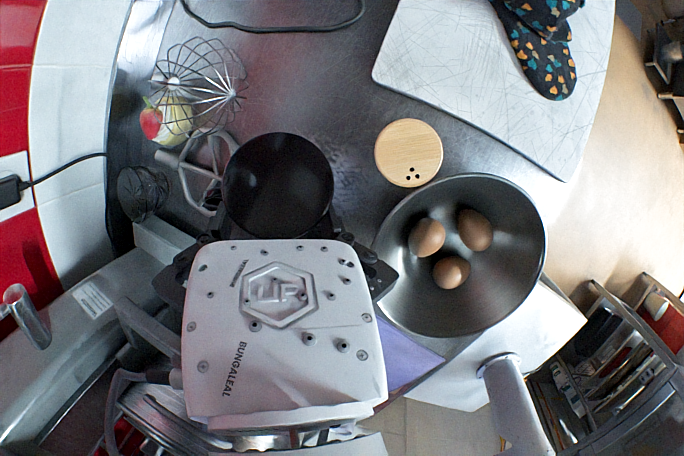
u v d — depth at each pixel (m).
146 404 0.142
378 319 0.363
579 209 0.966
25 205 0.124
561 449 0.763
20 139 0.095
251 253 0.124
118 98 0.225
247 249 0.126
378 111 0.253
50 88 0.112
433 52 0.204
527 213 0.204
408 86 0.224
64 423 0.081
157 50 0.246
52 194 0.173
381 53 0.214
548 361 1.187
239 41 0.238
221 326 0.087
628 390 0.537
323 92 0.254
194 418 0.062
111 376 0.181
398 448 0.827
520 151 0.225
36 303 0.154
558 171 0.221
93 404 0.138
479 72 0.202
